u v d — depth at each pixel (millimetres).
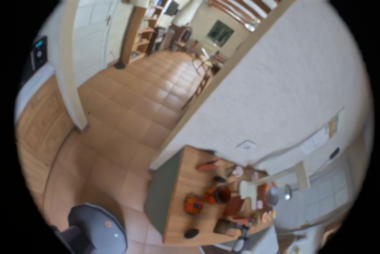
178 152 611
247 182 588
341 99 177
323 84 197
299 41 151
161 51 3158
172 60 3109
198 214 365
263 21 203
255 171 729
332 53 98
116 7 707
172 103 2002
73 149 700
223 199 406
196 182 461
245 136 470
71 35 204
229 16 2872
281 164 665
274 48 199
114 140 1098
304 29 115
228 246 458
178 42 3616
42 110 229
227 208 423
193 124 461
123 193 830
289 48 181
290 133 410
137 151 1198
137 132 1335
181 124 537
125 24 1234
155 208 493
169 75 2502
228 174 583
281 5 120
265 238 381
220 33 3967
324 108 258
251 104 345
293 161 622
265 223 439
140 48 2261
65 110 553
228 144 532
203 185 468
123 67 1801
